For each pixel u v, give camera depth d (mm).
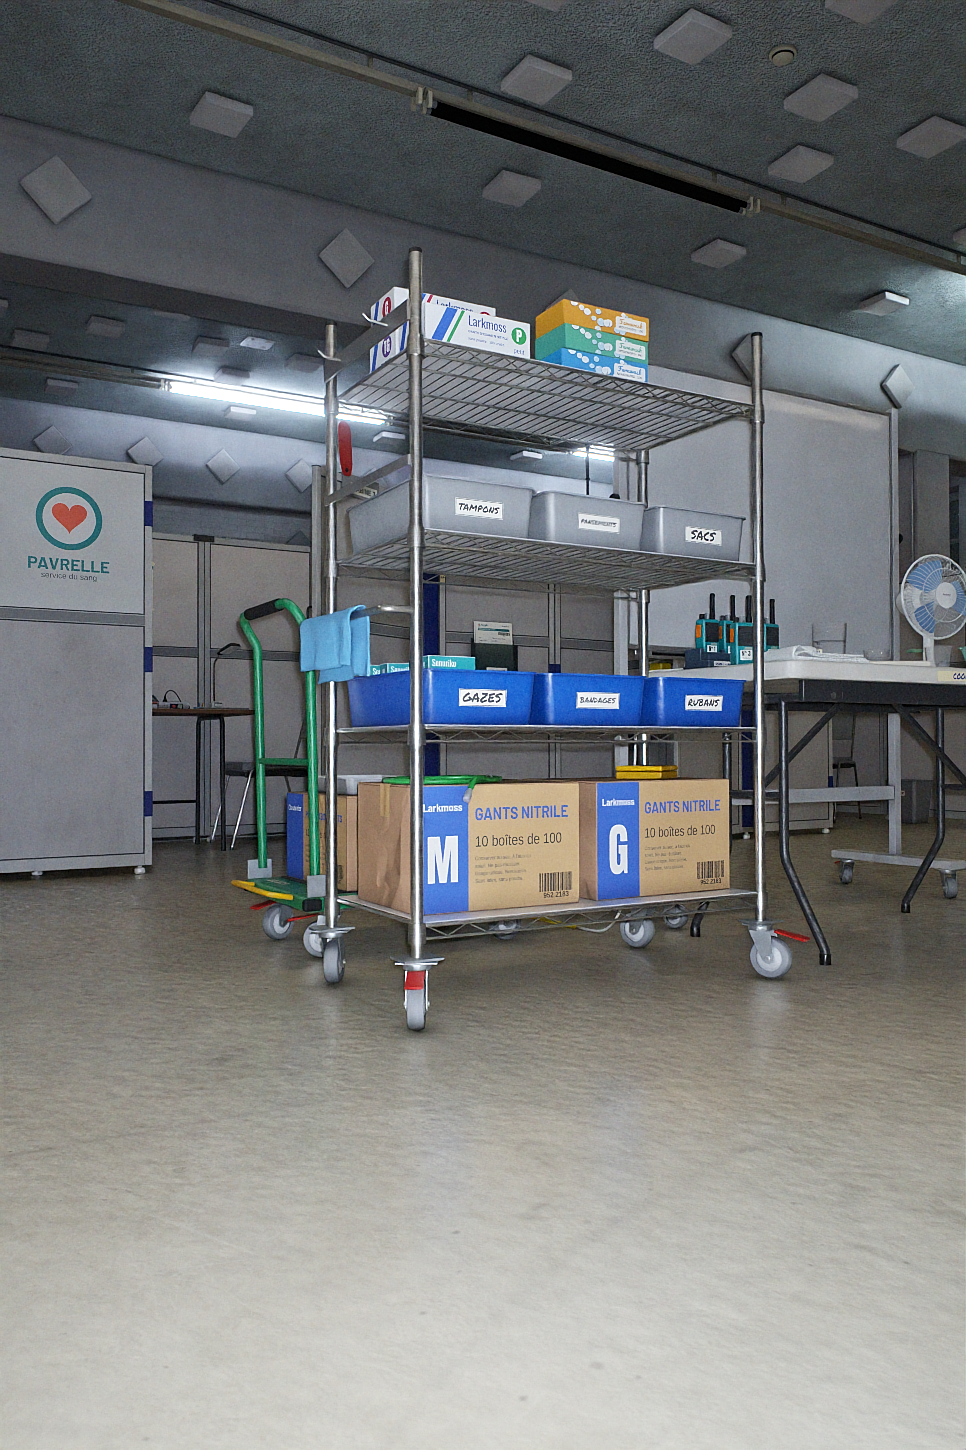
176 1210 1286
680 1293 1087
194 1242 1202
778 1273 1127
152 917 3527
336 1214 1273
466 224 7725
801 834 6796
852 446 4026
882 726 8219
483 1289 1096
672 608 3597
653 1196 1322
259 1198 1319
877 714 8266
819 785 6841
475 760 5601
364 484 2312
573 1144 1496
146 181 6782
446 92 6170
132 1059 1913
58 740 4607
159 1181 1372
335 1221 1255
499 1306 1062
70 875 4711
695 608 3646
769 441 3821
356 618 2211
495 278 8021
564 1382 935
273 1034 2077
